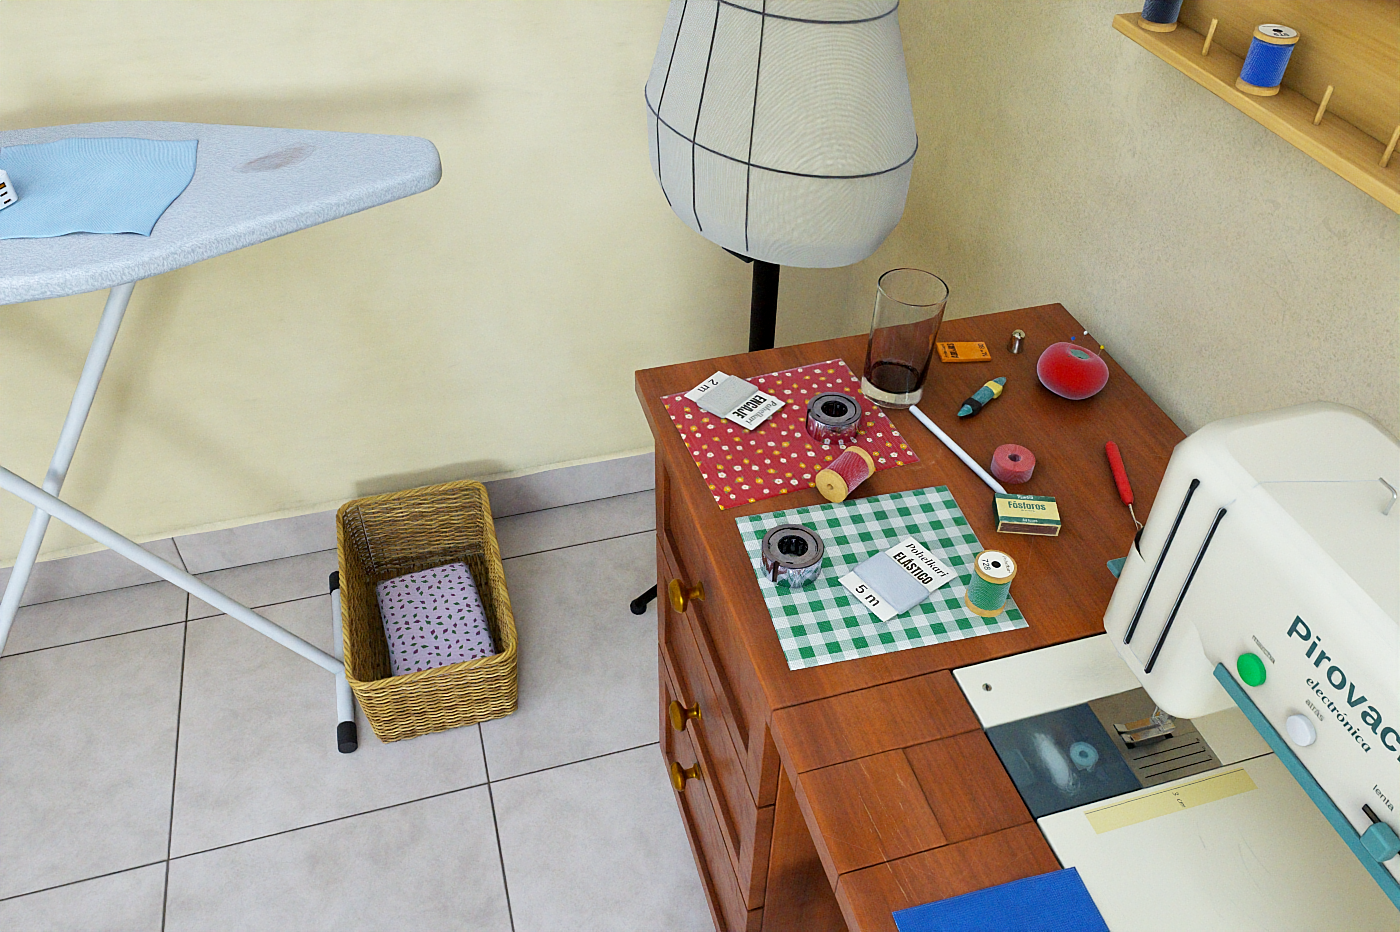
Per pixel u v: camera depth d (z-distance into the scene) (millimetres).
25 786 1594
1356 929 694
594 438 1973
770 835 1040
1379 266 847
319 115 1463
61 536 1781
